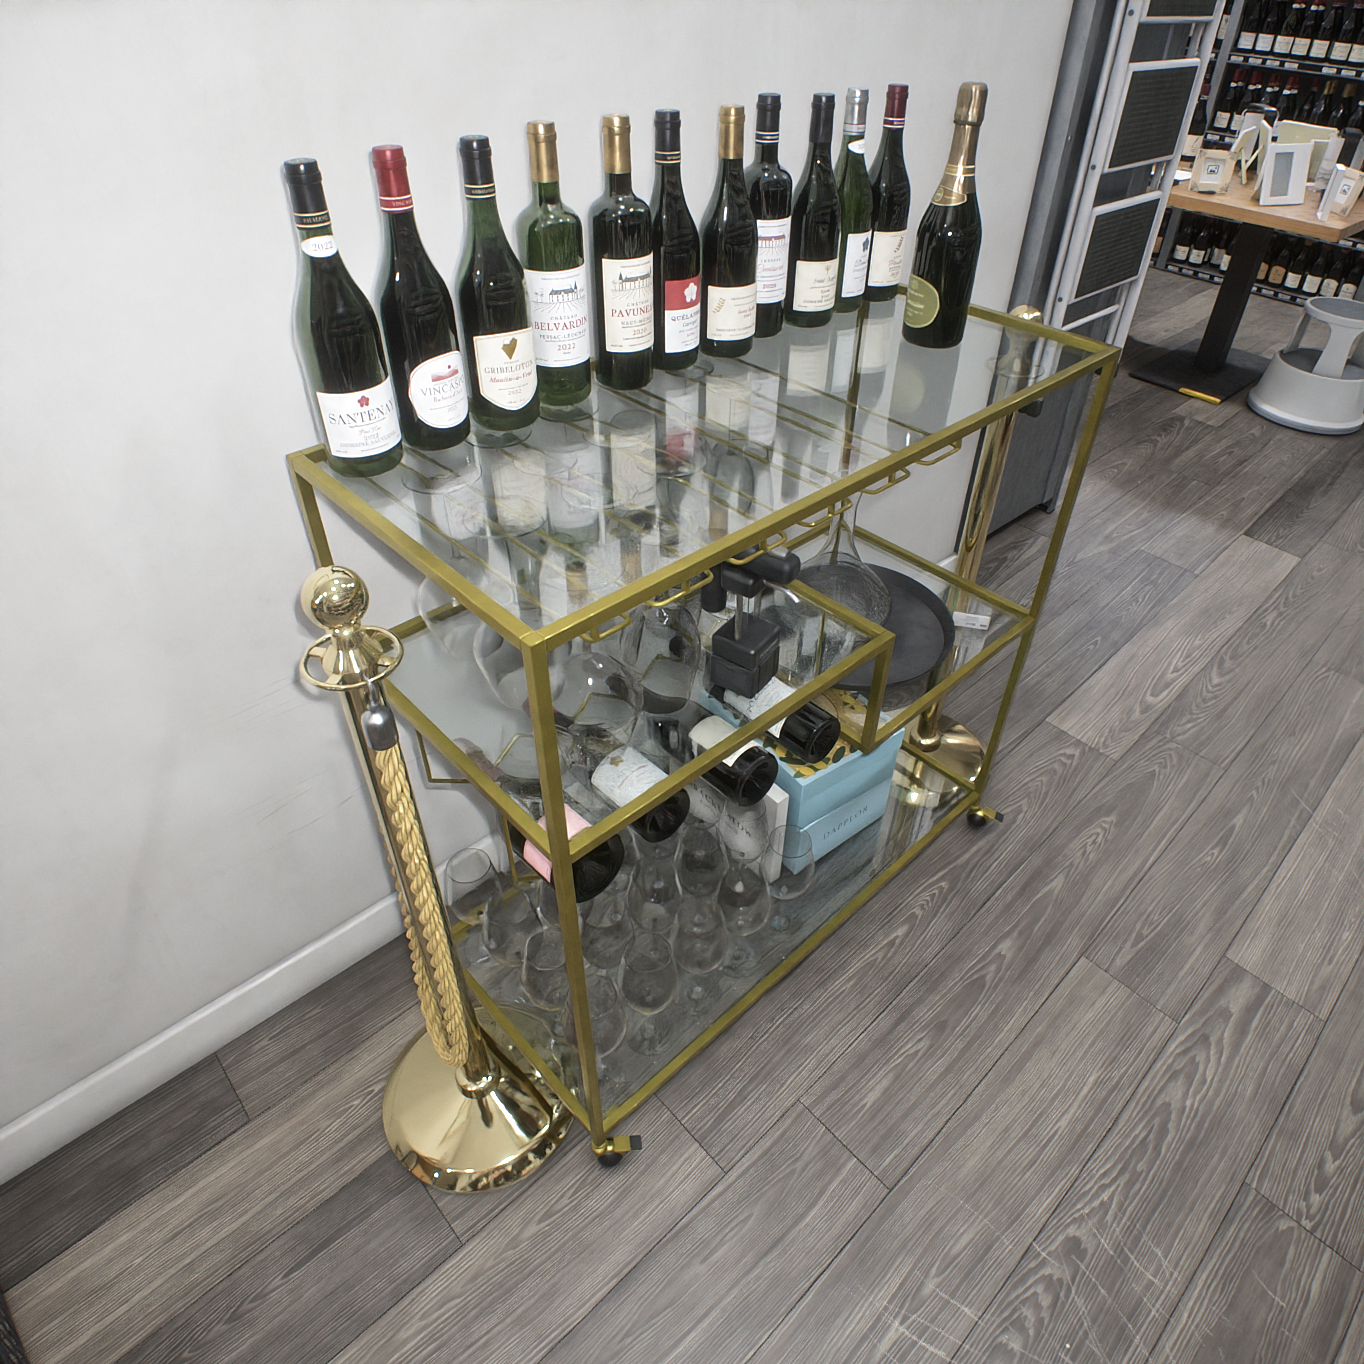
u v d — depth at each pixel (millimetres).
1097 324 2506
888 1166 1366
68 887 1179
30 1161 1331
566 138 1150
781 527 878
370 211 1030
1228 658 2348
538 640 720
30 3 742
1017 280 2070
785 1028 1542
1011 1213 1313
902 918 1718
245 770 1286
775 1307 1219
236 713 1231
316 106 938
